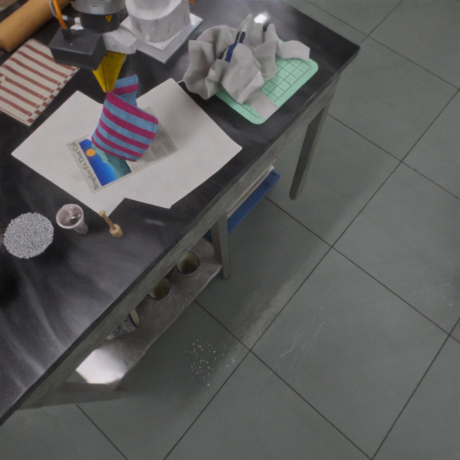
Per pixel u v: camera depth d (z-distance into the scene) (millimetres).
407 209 1810
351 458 1431
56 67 993
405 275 1692
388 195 1837
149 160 895
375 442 1451
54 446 1441
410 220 1790
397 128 1981
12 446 1442
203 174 885
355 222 1784
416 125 1988
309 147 1415
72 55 589
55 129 928
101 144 834
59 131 926
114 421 1473
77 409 1487
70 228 782
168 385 1520
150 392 1511
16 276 794
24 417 1477
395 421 1480
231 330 1598
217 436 1456
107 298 778
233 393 1511
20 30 995
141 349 1346
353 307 1638
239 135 927
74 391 1002
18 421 1472
